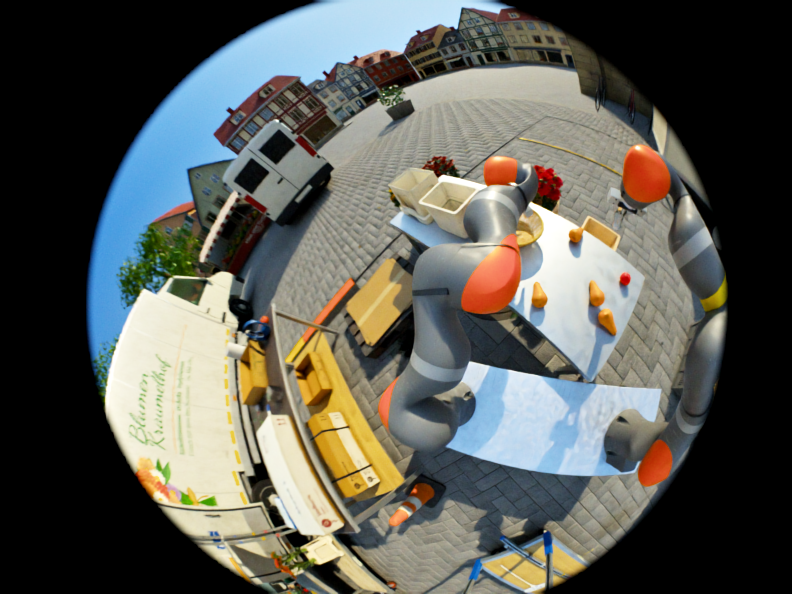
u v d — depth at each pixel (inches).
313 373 61.20
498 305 12.08
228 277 140.11
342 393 52.17
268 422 24.74
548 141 56.27
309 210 161.51
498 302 11.83
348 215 108.93
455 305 13.87
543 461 18.52
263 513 29.21
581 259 23.46
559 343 22.15
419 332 15.16
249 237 269.87
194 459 25.71
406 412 16.67
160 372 35.05
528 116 70.14
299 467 20.90
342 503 19.71
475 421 27.17
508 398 26.11
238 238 259.23
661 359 16.54
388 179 104.16
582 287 22.37
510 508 24.56
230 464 41.12
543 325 24.31
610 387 17.09
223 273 135.85
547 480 24.24
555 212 36.88
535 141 59.74
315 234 125.33
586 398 19.09
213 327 90.71
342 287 80.01
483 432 25.75
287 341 93.53
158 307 49.03
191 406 43.95
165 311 54.31
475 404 28.09
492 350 45.11
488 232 12.92
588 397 18.95
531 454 20.19
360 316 62.21
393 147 129.21
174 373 44.22
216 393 64.11
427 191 37.69
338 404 51.43
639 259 26.97
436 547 24.54
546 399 22.85
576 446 16.59
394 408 17.03
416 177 41.27
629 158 4.09
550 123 59.09
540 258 27.63
